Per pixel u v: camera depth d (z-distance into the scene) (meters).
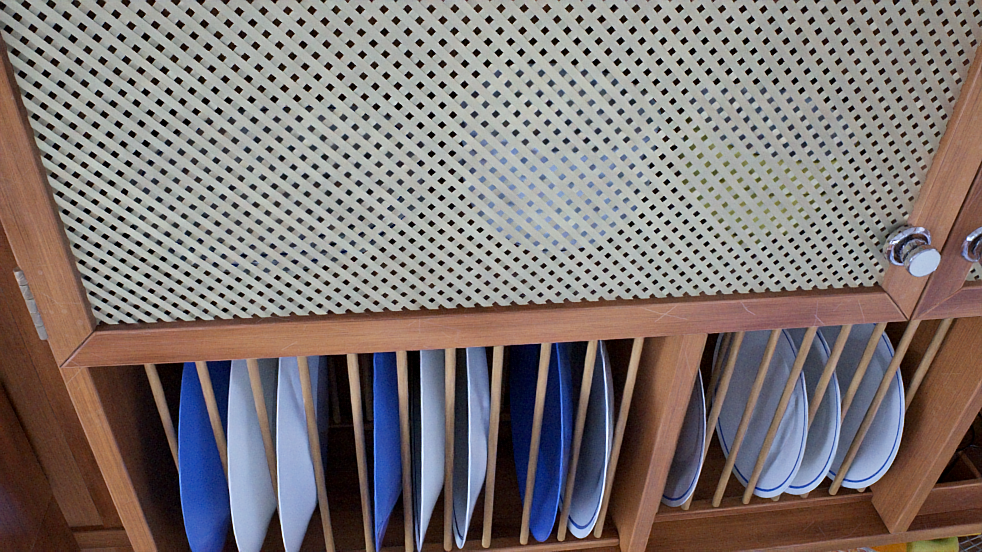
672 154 0.457
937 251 0.492
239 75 0.398
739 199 0.483
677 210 0.483
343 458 0.831
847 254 0.521
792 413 0.740
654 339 0.630
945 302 0.550
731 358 0.654
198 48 0.385
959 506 0.792
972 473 0.786
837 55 0.432
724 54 0.422
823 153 0.469
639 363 0.671
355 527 0.761
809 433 0.767
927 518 0.789
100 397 0.535
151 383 0.562
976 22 0.428
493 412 0.624
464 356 0.798
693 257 0.505
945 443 0.689
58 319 0.464
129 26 0.617
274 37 0.388
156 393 0.568
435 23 0.393
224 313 0.486
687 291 0.522
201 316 0.485
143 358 0.490
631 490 0.708
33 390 0.864
